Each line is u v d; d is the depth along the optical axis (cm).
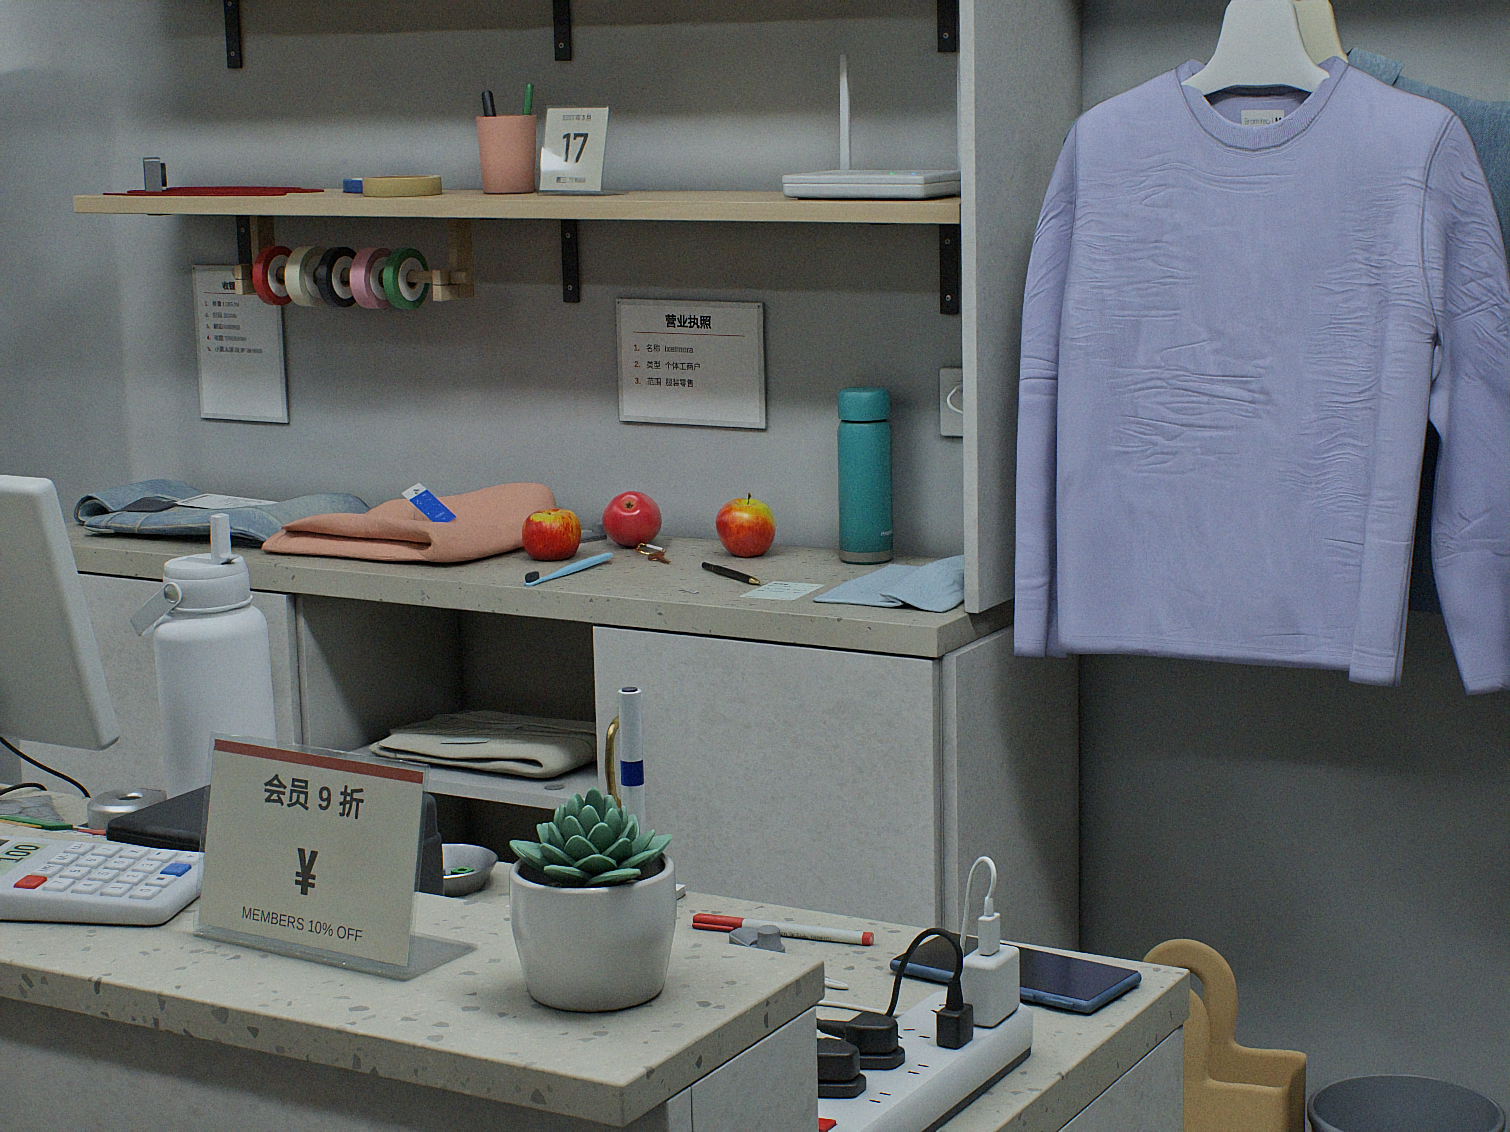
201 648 213.4
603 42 354.7
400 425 382.4
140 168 398.3
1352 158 276.6
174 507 377.1
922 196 314.4
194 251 395.9
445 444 379.0
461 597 334.3
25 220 411.6
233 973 140.0
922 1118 158.7
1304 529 285.7
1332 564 285.9
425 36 368.7
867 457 336.2
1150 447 293.6
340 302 367.1
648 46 351.4
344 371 385.8
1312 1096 310.7
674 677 320.5
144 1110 145.0
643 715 323.7
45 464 418.4
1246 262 284.3
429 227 373.9
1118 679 333.4
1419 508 294.9
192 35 389.1
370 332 382.2
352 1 373.9
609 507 352.1
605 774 322.6
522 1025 131.5
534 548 344.9
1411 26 301.6
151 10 392.1
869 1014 163.5
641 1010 133.2
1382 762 318.1
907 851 308.6
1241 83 283.7
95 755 370.8
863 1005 182.2
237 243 391.6
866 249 340.6
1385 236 275.3
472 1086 128.2
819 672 310.4
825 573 333.9
